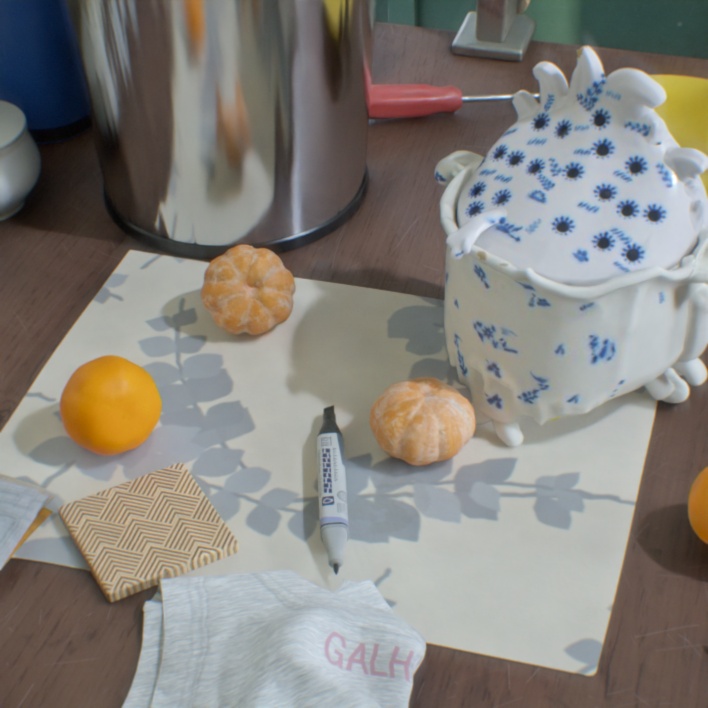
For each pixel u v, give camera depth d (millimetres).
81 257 1126
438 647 843
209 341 1047
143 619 863
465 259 913
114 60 1028
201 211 1093
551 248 889
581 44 2541
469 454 957
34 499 924
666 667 829
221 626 844
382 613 839
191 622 848
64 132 1239
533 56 1334
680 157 888
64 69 1209
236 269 1026
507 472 944
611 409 986
